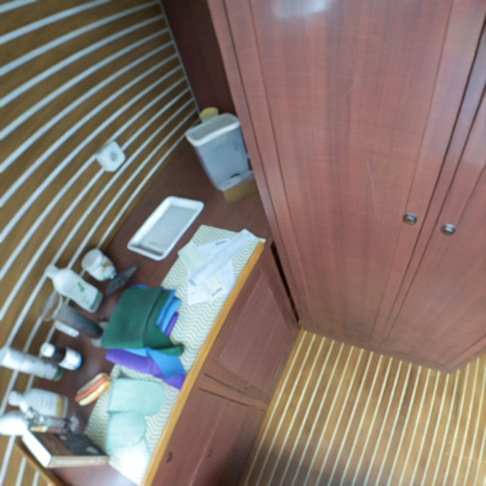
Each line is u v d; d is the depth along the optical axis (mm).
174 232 839
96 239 774
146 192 961
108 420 554
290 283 1058
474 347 1017
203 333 671
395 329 1111
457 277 701
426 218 561
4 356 437
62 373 606
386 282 835
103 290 740
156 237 832
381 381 1390
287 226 748
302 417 1308
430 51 286
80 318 564
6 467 440
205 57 895
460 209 506
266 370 1165
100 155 684
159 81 852
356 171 521
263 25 306
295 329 1442
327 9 271
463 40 256
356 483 1154
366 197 574
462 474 1149
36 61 402
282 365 1374
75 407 563
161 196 940
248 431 1116
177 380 604
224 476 952
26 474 493
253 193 902
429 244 627
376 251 727
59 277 560
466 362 1176
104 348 648
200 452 729
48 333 622
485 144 373
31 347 564
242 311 811
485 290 703
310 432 1273
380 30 281
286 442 1249
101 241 801
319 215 675
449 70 297
